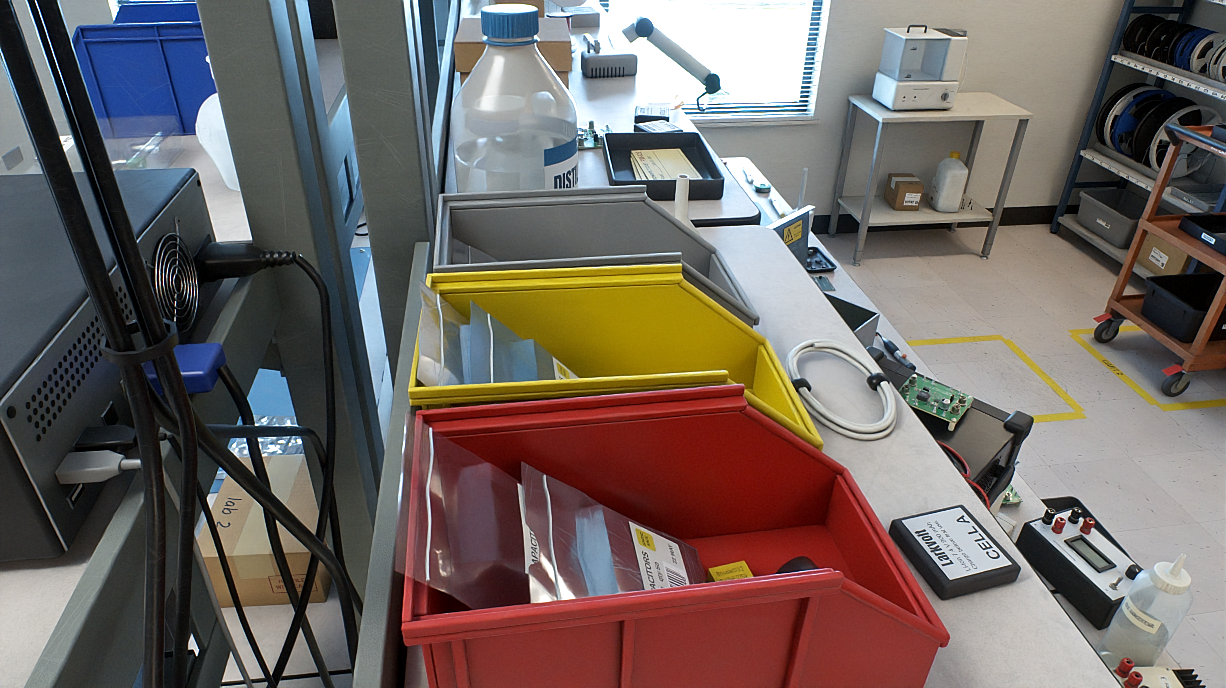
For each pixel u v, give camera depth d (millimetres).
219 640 503
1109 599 1037
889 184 3873
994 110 3527
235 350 528
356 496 765
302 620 564
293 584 584
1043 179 4119
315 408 705
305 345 670
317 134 657
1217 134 2714
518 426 337
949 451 871
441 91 1013
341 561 616
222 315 532
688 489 372
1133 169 3666
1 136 3304
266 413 1442
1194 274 3052
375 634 320
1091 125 3834
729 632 277
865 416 487
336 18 540
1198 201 3270
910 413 491
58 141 223
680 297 457
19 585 368
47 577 372
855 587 276
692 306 461
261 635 1041
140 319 268
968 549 381
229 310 538
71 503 378
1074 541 1121
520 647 264
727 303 496
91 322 408
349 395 720
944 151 3955
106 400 419
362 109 574
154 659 264
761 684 298
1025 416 915
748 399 377
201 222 568
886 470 445
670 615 267
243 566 1038
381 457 873
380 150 592
